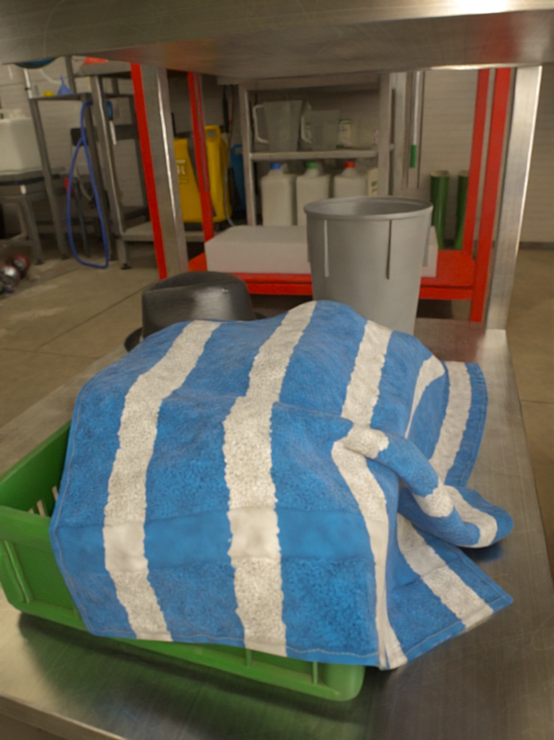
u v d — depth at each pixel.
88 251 2.749
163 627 0.343
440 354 0.873
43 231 3.342
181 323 0.534
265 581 0.308
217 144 2.221
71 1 0.353
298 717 0.350
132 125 2.718
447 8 0.292
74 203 3.184
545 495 0.912
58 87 2.891
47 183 2.609
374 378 0.500
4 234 3.294
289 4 0.316
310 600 0.299
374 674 0.375
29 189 2.567
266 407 0.365
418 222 0.761
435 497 0.407
